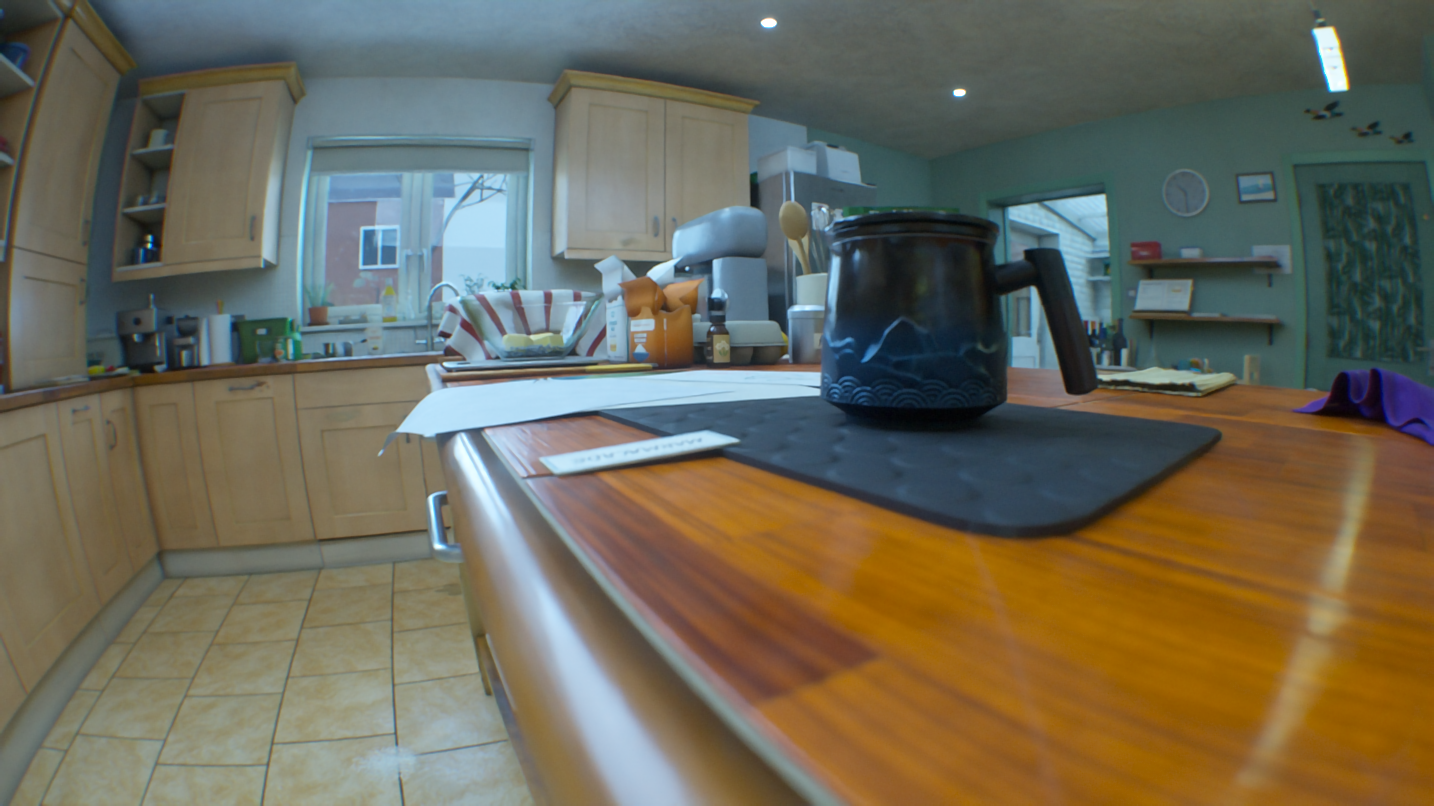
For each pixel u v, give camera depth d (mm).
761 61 2571
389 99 2315
